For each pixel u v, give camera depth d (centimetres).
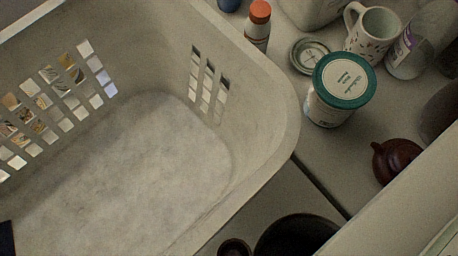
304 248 68.0
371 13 76.1
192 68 81.0
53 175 71.7
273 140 51.3
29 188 70.7
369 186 72.6
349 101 64.8
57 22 55.1
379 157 70.1
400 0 88.3
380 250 28.2
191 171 72.6
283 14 86.3
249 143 63.1
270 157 46.2
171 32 63.2
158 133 75.2
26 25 52.2
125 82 74.0
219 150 74.2
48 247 67.1
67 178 71.6
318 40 81.9
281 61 82.0
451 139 31.4
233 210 43.8
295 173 73.2
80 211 69.4
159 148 74.1
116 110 76.8
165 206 70.1
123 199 70.4
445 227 27.8
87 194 70.6
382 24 78.1
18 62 54.7
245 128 63.5
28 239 67.5
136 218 69.2
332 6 78.3
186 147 74.3
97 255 66.8
